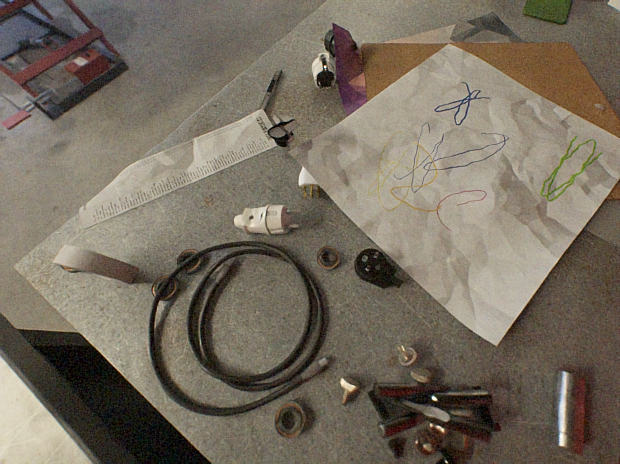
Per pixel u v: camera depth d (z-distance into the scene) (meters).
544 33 0.521
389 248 0.338
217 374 0.270
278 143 0.358
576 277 0.322
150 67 1.843
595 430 0.259
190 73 1.816
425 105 0.429
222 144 0.408
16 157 1.524
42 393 0.276
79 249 0.262
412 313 0.306
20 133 1.599
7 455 0.252
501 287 0.314
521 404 0.269
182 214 0.359
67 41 1.966
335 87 0.461
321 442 0.256
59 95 1.604
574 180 0.367
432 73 0.463
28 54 1.903
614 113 0.426
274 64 0.486
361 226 0.348
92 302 0.311
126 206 0.364
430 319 0.303
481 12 0.551
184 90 1.747
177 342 0.293
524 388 0.275
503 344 0.292
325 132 0.407
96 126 1.620
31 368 0.296
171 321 0.302
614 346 0.290
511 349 0.290
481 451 0.253
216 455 0.252
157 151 0.404
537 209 0.350
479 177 0.372
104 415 0.384
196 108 1.679
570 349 0.289
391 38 0.517
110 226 0.352
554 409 0.258
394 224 0.350
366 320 0.303
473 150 0.389
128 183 0.380
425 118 0.417
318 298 0.307
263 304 0.310
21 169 1.489
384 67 0.472
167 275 0.318
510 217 0.349
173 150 0.404
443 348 0.290
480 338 0.294
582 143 0.391
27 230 1.335
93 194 1.420
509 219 0.348
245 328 0.299
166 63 1.860
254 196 0.370
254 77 0.472
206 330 0.298
